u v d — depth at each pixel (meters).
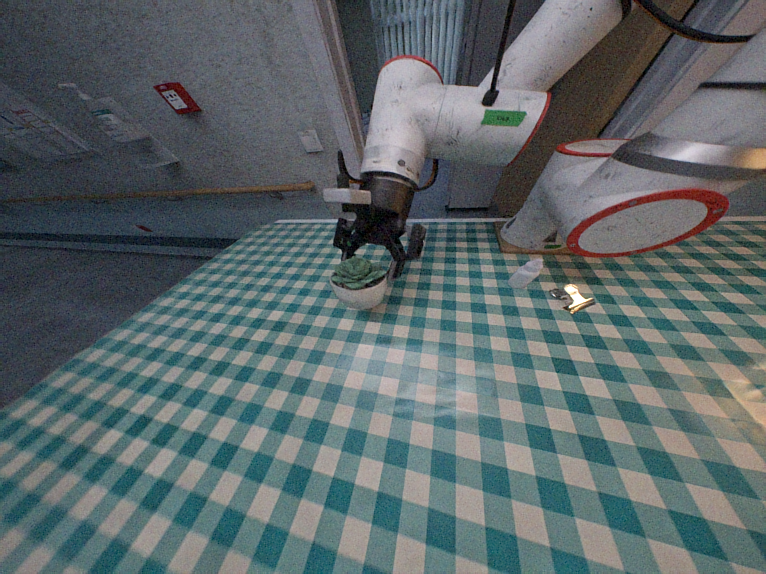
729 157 0.151
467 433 0.216
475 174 1.797
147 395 0.288
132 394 0.292
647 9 0.161
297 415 0.247
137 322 0.402
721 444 0.189
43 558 0.185
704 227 0.198
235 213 1.280
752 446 0.185
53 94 0.786
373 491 0.192
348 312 0.358
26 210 1.788
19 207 1.758
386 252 0.480
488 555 0.159
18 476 0.234
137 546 0.184
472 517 0.174
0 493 0.225
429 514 0.178
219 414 0.259
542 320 0.303
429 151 0.231
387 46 3.137
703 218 0.190
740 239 0.378
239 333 0.352
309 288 0.417
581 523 0.165
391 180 0.216
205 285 0.467
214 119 0.764
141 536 0.188
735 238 0.382
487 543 0.163
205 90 0.680
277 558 0.170
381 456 0.210
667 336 0.265
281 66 0.589
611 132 0.636
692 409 0.209
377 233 0.247
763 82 0.128
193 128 0.812
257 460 0.220
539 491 0.180
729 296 0.297
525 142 0.200
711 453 0.185
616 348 0.262
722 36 0.157
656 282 0.329
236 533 0.183
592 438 0.202
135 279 1.955
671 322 0.278
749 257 0.345
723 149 0.151
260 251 0.553
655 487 0.174
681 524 0.159
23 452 0.252
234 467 0.218
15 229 2.302
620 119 0.606
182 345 0.347
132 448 0.242
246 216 1.288
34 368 1.301
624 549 0.154
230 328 0.362
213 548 0.178
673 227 0.204
